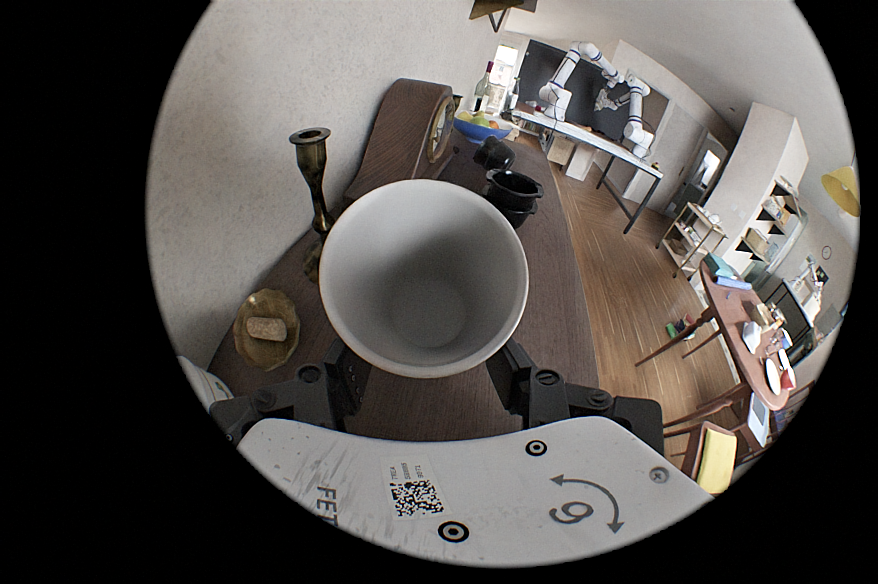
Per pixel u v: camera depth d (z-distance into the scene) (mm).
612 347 1089
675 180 3344
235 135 86
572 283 328
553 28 3001
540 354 214
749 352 309
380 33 248
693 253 1725
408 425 112
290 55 115
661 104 2876
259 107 106
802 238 1204
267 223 161
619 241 2242
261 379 65
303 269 187
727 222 1599
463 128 681
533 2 508
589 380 192
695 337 1220
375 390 128
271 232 170
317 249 209
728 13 454
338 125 262
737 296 619
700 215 1748
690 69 1786
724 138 2660
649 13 1203
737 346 341
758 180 1184
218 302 69
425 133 310
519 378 65
